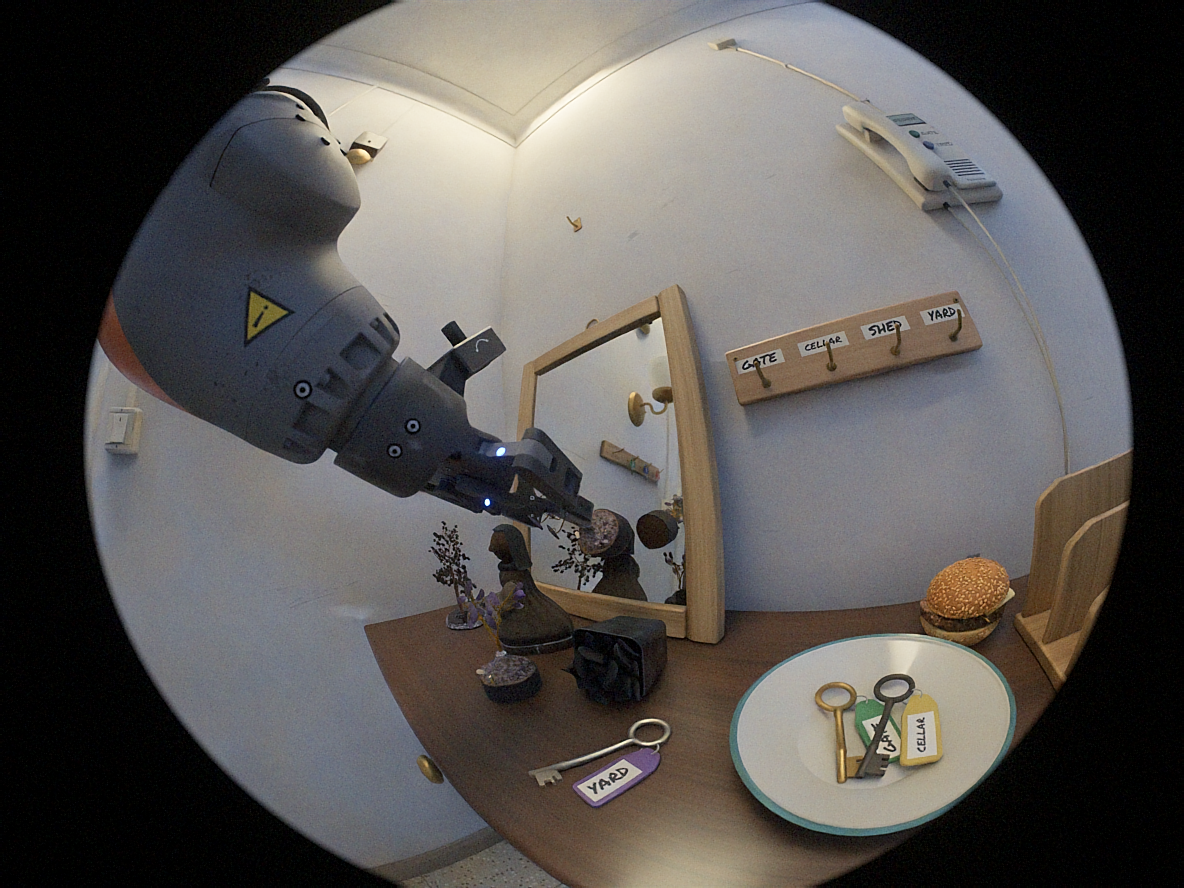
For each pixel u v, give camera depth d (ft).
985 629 0.219
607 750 0.364
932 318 0.562
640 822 0.173
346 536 1.137
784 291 0.956
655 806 0.208
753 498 1.048
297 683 0.597
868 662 0.379
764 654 0.637
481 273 2.158
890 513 0.717
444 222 1.884
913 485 0.669
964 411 0.541
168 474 0.370
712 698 0.505
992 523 0.437
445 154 1.865
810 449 0.920
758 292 1.025
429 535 1.513
